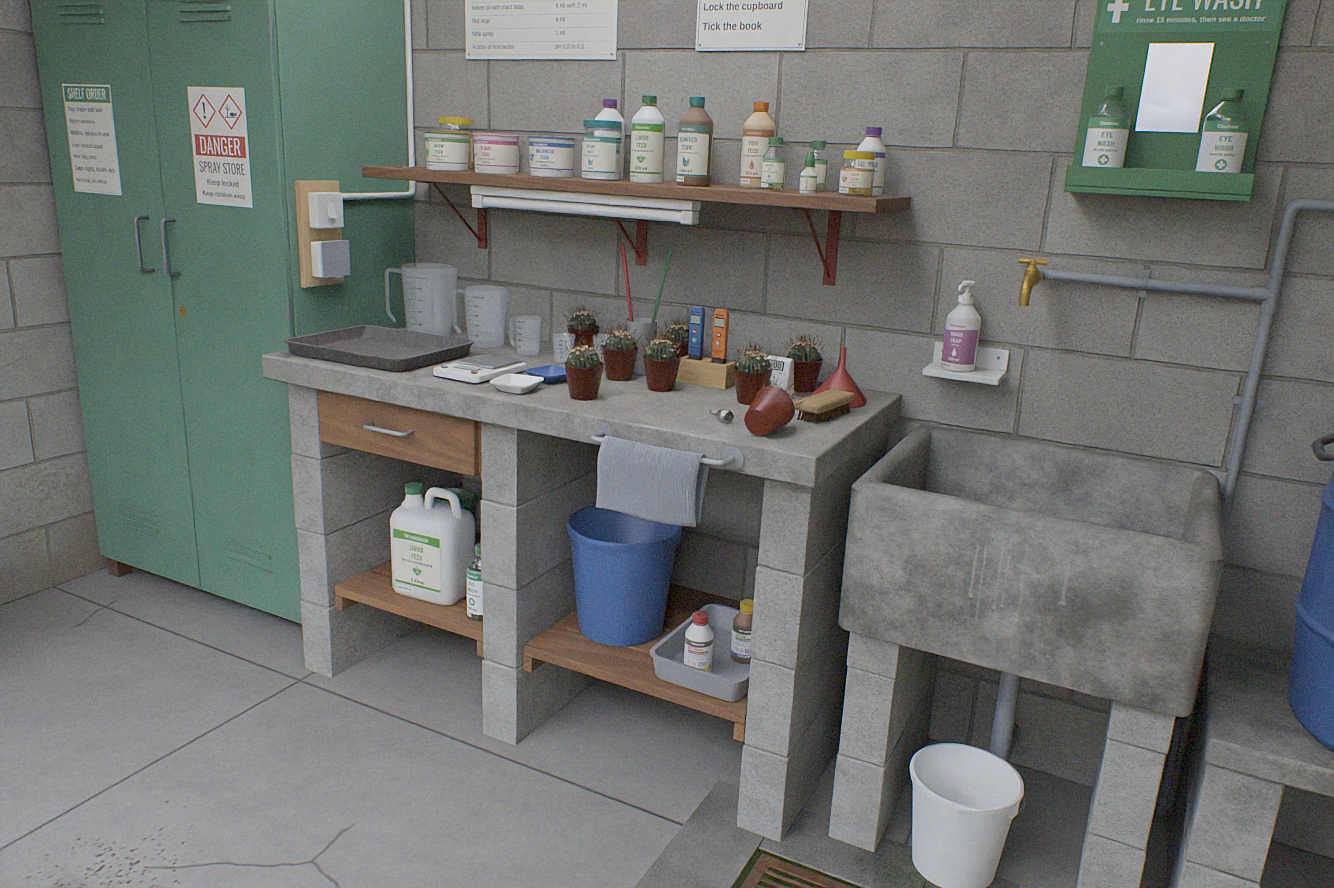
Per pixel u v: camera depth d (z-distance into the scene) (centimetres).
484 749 230.4
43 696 243.2
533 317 268.8
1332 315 184.8
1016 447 212.6
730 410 193.6
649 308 251.5
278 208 238.2
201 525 280.5
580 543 221.6
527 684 232.3
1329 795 159.2
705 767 227.6
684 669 209.8
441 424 219.3
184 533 285.0
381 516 264.5
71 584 303.0
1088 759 225.9
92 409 291.8
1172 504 200.6
